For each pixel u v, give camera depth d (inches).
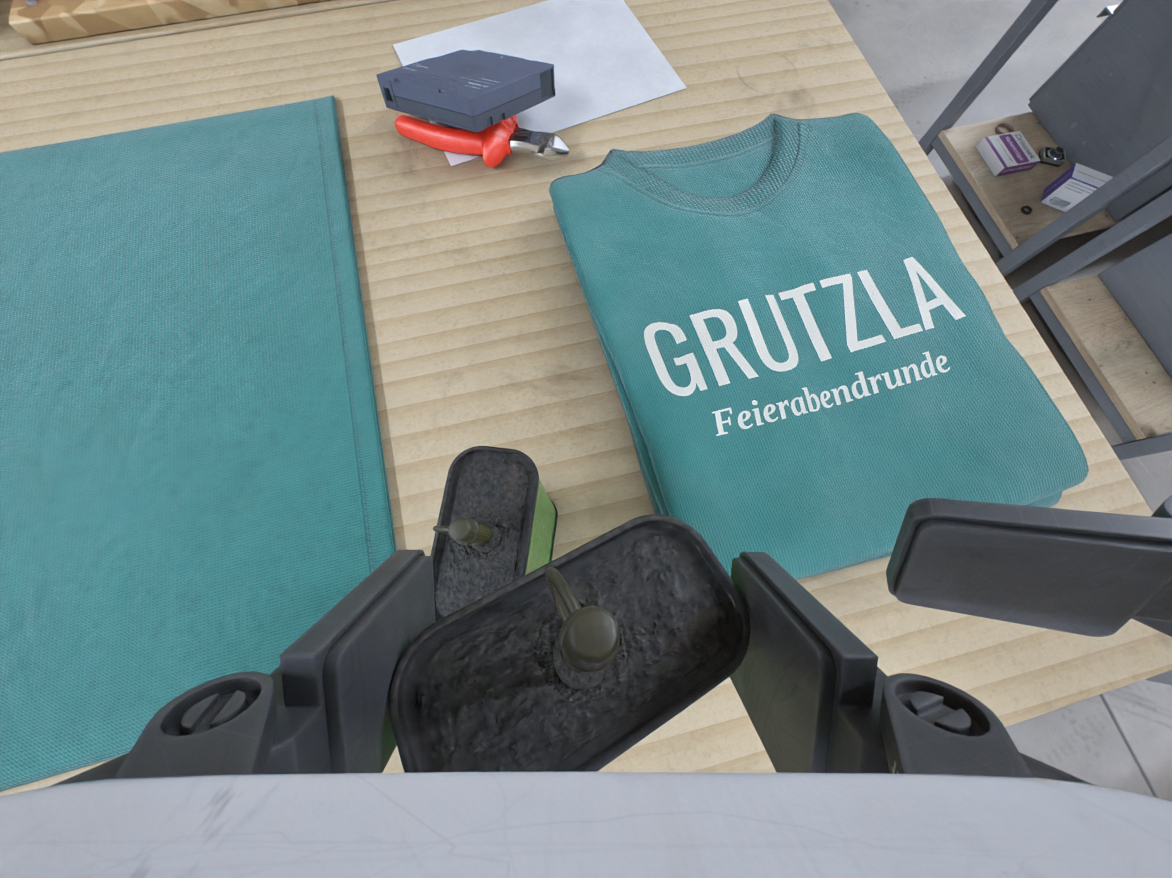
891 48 65.73
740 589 3.61
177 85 15.25
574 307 12.91
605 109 15.19
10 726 9.45
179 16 15.96
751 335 11.20
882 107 15.47
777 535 9.63
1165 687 40.93
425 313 12.77
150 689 9.69
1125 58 44.56
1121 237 39.21
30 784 9.30
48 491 10.92
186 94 15.13
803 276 11.73
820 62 16.09
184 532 10.69
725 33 16.46
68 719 9.50
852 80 15.84
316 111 14.69
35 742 9.35
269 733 2.01
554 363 12.37
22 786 9.29
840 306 11.49
